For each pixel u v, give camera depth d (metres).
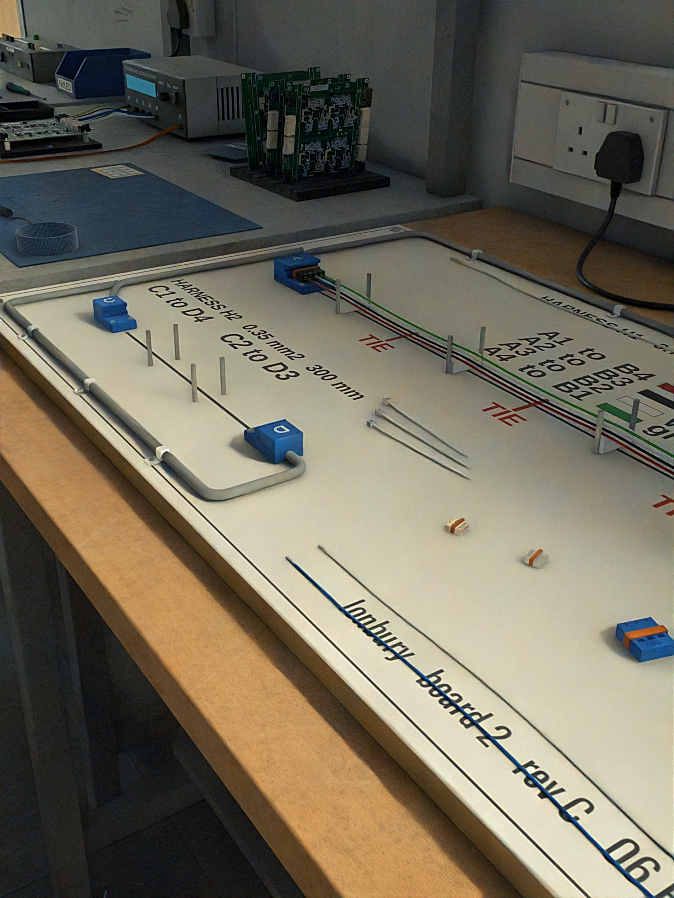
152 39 2.131
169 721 1.491
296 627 0.527
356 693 0.484
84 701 1.381
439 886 0.411
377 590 0.556
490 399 0.774
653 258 1.148
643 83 1.069
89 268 1.104
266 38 1.760
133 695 1.743
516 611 0.541
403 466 0.679
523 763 0.445
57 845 1.267
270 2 1.721
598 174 1.110
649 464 0.686
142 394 0.774
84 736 1.423
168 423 0.731
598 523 0.619
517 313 0.938
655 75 1.055
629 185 1.105
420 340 0.850
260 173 1.441
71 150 1.598
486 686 0.489
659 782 0.437
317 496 0.643
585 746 0.455
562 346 0.869
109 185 1.406
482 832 0.419
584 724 0.467
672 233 1.150
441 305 0.955
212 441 0.708
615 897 0.387
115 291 0.959
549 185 1.216
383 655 0.508
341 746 0.477
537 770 0.442
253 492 0.647
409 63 1.458
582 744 0.456
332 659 0.504
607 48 1.162
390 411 0.753
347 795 0.451
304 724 0.490
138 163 1.535
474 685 0.489
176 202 1.332
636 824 0.417
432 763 0.445
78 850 1.290
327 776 0.461
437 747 0.453
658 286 1.064
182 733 1.665
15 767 1.598
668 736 0.461
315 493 0.647
